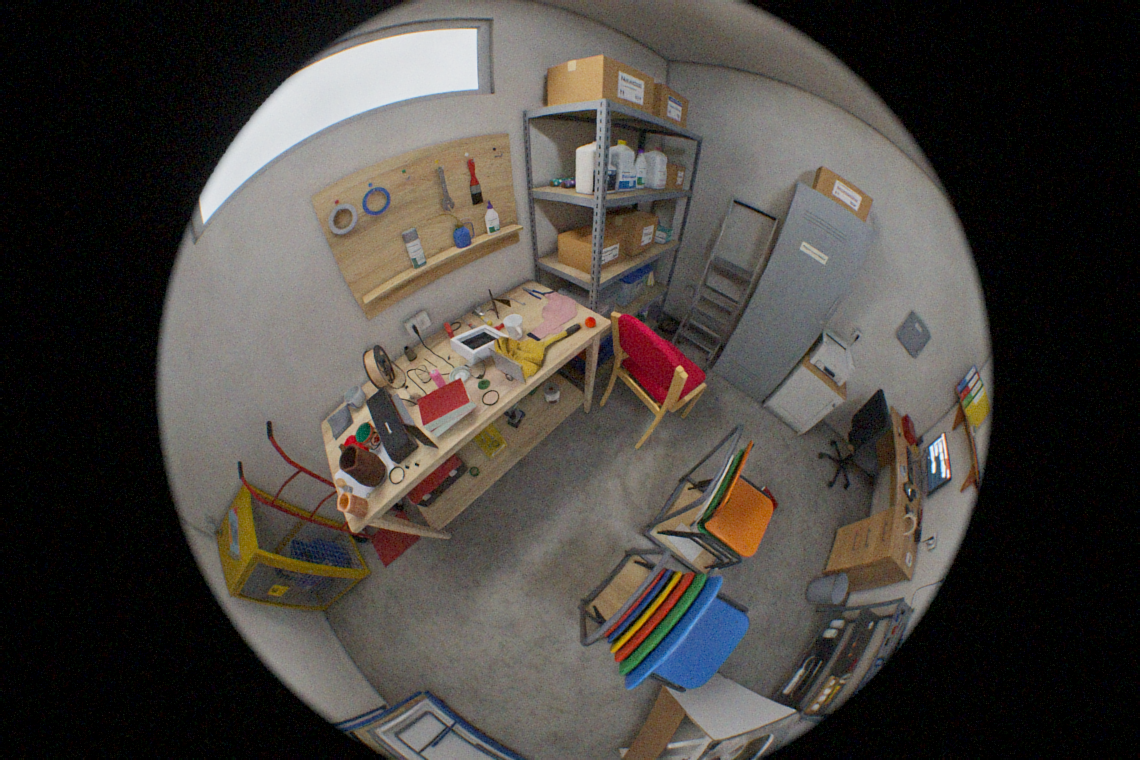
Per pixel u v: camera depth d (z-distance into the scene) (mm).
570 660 865
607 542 1349
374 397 840
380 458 766
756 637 785
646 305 1913
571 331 1154
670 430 1825
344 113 236
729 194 1413
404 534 1281
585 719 539
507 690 682
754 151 1003
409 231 725
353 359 883
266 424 549
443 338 1166
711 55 440
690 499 1385
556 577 1214
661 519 1038
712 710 291
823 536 1132
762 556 1172
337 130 259
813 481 1448
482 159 779
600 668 823
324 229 481
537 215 1231
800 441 1696
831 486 1352
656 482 1583
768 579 1053
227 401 319
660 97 678
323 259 552
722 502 692
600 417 1899
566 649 915
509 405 1040
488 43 307
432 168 660
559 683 749
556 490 1559
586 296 1519
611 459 1693
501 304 1330
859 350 1210
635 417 1898
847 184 513
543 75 582
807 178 846
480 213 969
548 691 703
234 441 367
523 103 674
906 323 680
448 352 1104
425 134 535
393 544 1221
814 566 1001
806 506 1330
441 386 955
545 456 1705
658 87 630
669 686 333
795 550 1135
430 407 812
